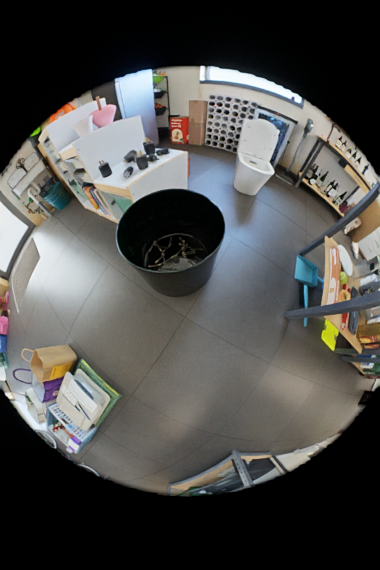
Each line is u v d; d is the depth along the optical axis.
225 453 0.368
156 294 0.716
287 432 0.376
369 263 0.766
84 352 0.599
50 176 0.707
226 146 1.305
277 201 0.980
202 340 0.647
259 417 0.476
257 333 0.652
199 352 0.628
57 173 0.706
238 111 0.653
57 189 0.763
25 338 0.556
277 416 0.459
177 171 0.571
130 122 0.320
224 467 0.255
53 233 0.888
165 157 0.482
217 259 0.778
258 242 0.821
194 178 1.035
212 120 0.935
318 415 0.369
